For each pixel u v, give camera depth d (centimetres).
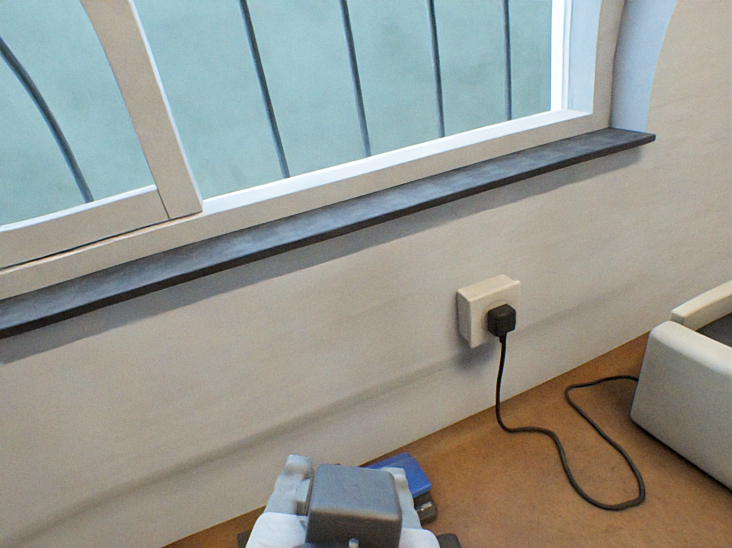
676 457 58.2
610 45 59.0
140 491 54.4
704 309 56.2
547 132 61.4
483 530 54.2
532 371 73.4
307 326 52.8
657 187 65.6
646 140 57.8
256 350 51.7
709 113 62.7
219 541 58.6
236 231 50.6
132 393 48.1
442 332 61.7
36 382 43.5
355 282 52.7
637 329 80.5
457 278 58.4
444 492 60.1
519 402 72.0
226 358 50.6
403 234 52.2
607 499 54.7
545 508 55.2
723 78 60.5
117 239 46.9
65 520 52.1
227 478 58.7
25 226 43.6
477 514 56.3
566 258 64.5
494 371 69.6
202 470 56.5
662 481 55.6
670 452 58.9
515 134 59.6
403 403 65.0
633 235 68.2
